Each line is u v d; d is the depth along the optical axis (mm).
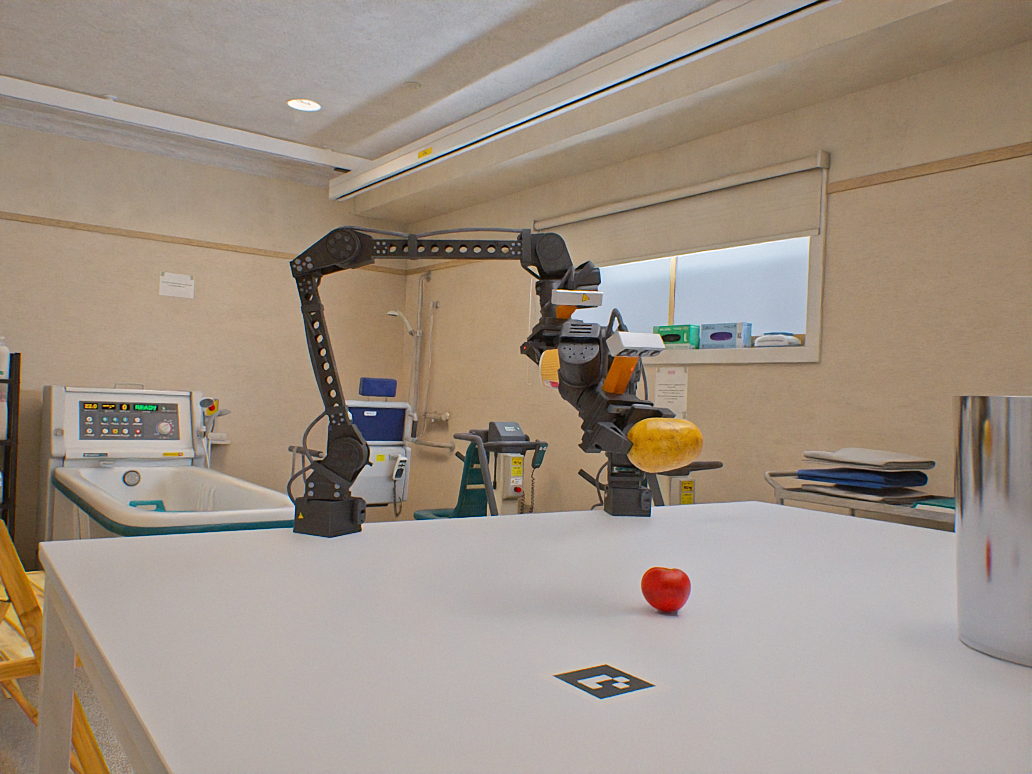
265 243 5583
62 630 1320
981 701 788
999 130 2827
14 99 4150
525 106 3689
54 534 4401
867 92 3232
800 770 620
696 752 644
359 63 3804
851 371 3235
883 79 3136
